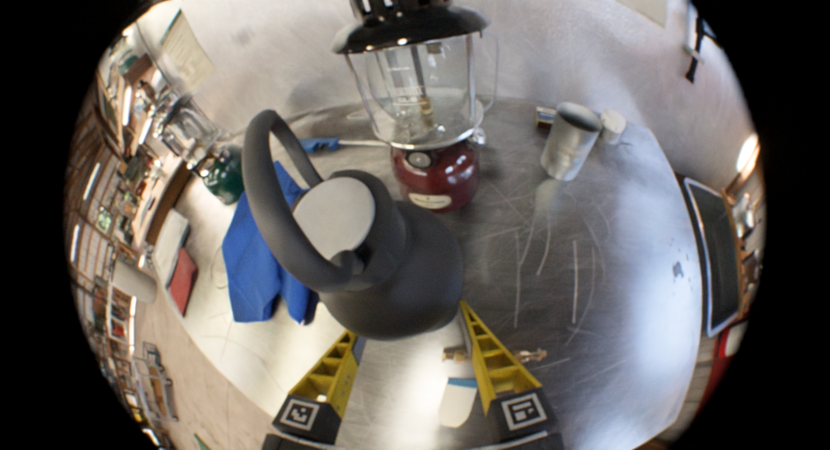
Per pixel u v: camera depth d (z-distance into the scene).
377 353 0.236
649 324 0.159
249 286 0.307
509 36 0.308
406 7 0.104
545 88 0.389
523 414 0.053
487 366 0.098
